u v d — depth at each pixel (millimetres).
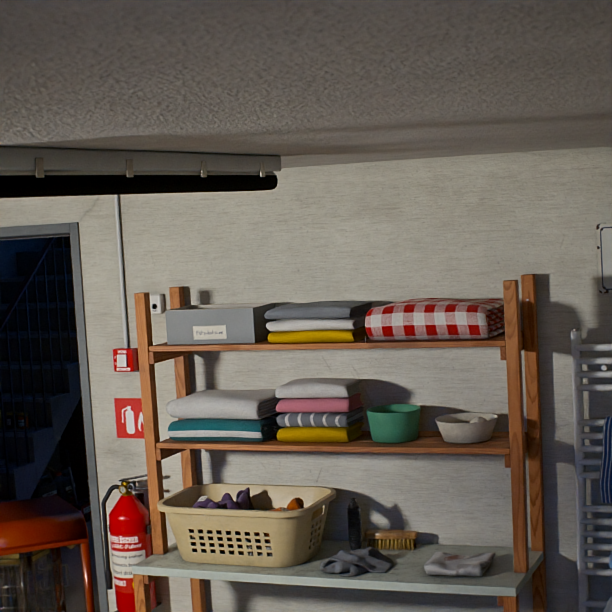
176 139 2359
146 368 4298
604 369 3948
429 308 3934
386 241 4260
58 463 9985
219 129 2155
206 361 4554
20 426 8091
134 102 1550
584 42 1184
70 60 1103
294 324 4111
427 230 4203
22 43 976
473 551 4163
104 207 4649
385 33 1057
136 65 1174
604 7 962
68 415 8331
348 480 4395
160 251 4580
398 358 4285
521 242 4090
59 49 1027
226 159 3026
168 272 4577
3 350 8804
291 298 4408
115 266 4656
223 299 4505
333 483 4417
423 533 4312
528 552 3901
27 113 1596
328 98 1668
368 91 1597
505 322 3823
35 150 2284
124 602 4599
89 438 4760
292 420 4183
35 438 7968
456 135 2809
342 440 4122
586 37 1146
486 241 4133
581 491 4020
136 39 1002
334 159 3841
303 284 4386
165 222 4562
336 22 978
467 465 4231
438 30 1055
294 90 1527
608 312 4007
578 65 1398
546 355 4095
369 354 4322
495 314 3979
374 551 4105
